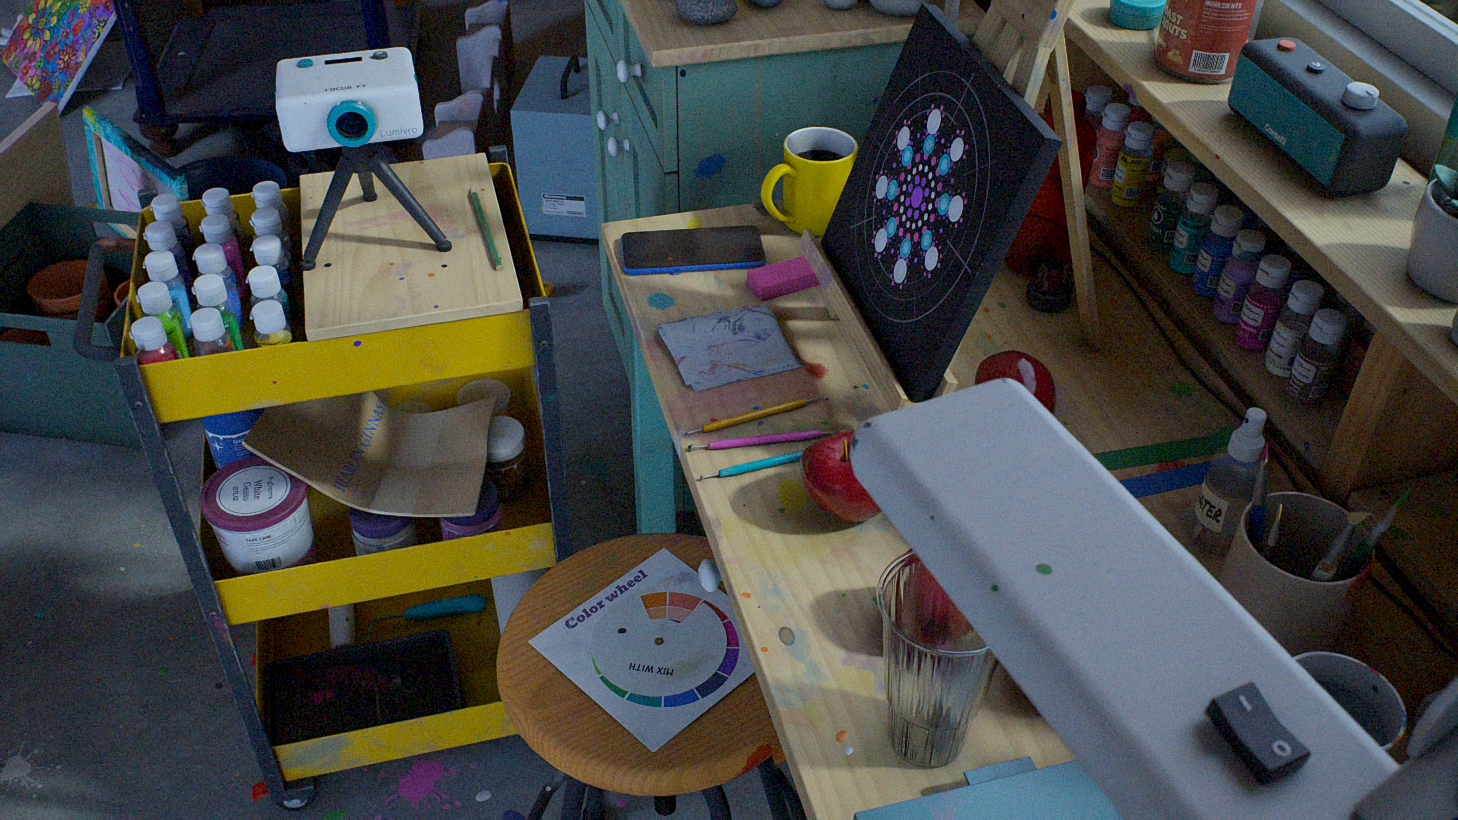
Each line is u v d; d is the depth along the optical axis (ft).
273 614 4.942
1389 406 3.643
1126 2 4.198
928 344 3.679
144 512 7.230
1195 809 0.953
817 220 4.787
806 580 3.561
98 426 7.561
